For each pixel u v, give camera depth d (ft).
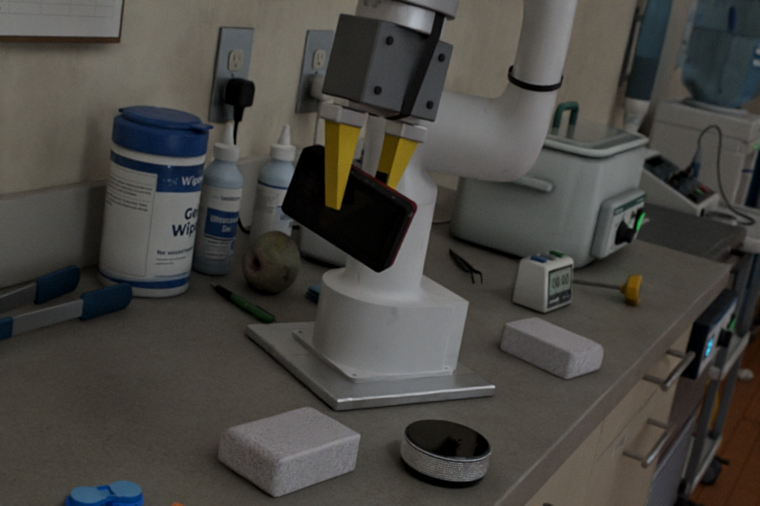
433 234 5.811
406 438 3.096
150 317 3.918
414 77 2.573
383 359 3.617
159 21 4.423
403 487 3.004
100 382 3.320
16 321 3.489
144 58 4.401
